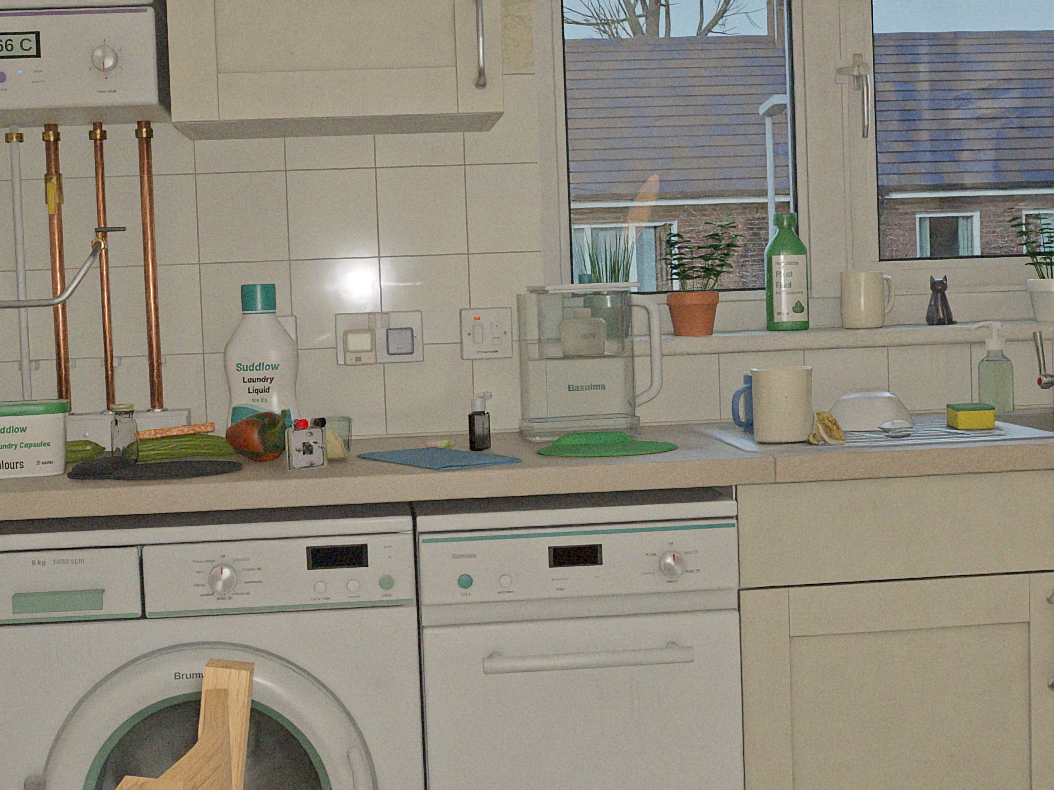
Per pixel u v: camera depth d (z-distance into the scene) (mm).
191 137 2891
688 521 2454
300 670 2435
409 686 2444
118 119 2847
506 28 3000
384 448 2802
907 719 2542
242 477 2435
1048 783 2561
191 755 1137
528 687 2443
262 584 2412
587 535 2436
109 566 2390
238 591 2409
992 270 3312
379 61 2665
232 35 2641
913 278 3298
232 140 2956
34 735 2396
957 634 2543
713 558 2456
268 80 2643
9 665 2388
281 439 2656
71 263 2941
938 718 2547
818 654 2523
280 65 2651
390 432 3009
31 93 2632
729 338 3038
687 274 3117
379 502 2405
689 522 2452
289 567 2414
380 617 2435
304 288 2982
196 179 2954
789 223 3145
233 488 2382
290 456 2491
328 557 2417
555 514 2436
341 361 2960
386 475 2403
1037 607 2544
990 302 3296
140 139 2883
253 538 2412
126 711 2362
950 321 3187
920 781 2549
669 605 2479
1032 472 2533
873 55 3275
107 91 2643
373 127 2844
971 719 2552
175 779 1081
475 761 2442
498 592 2428
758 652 2506
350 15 2657
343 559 2419
